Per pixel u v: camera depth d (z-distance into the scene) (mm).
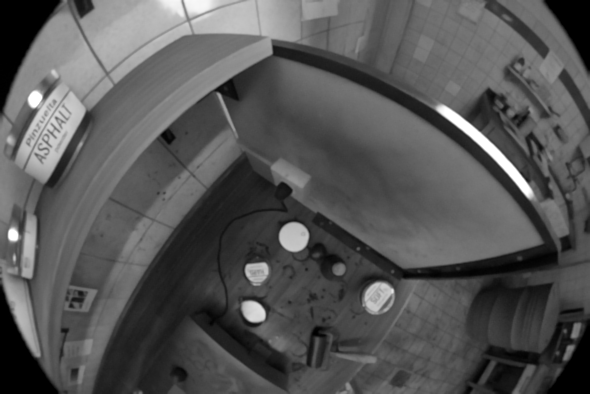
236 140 440
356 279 468
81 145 84
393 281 461
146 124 93
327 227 524
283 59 164
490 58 701
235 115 348
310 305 443
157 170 300
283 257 494
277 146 350
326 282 467
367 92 144
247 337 402
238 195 566
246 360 322
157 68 124
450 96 1344
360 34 603
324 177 334
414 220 251
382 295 408
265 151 407
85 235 74
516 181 87
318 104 196
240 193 568
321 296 452
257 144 403
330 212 460
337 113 190
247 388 264
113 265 267
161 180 322
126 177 238
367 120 172
